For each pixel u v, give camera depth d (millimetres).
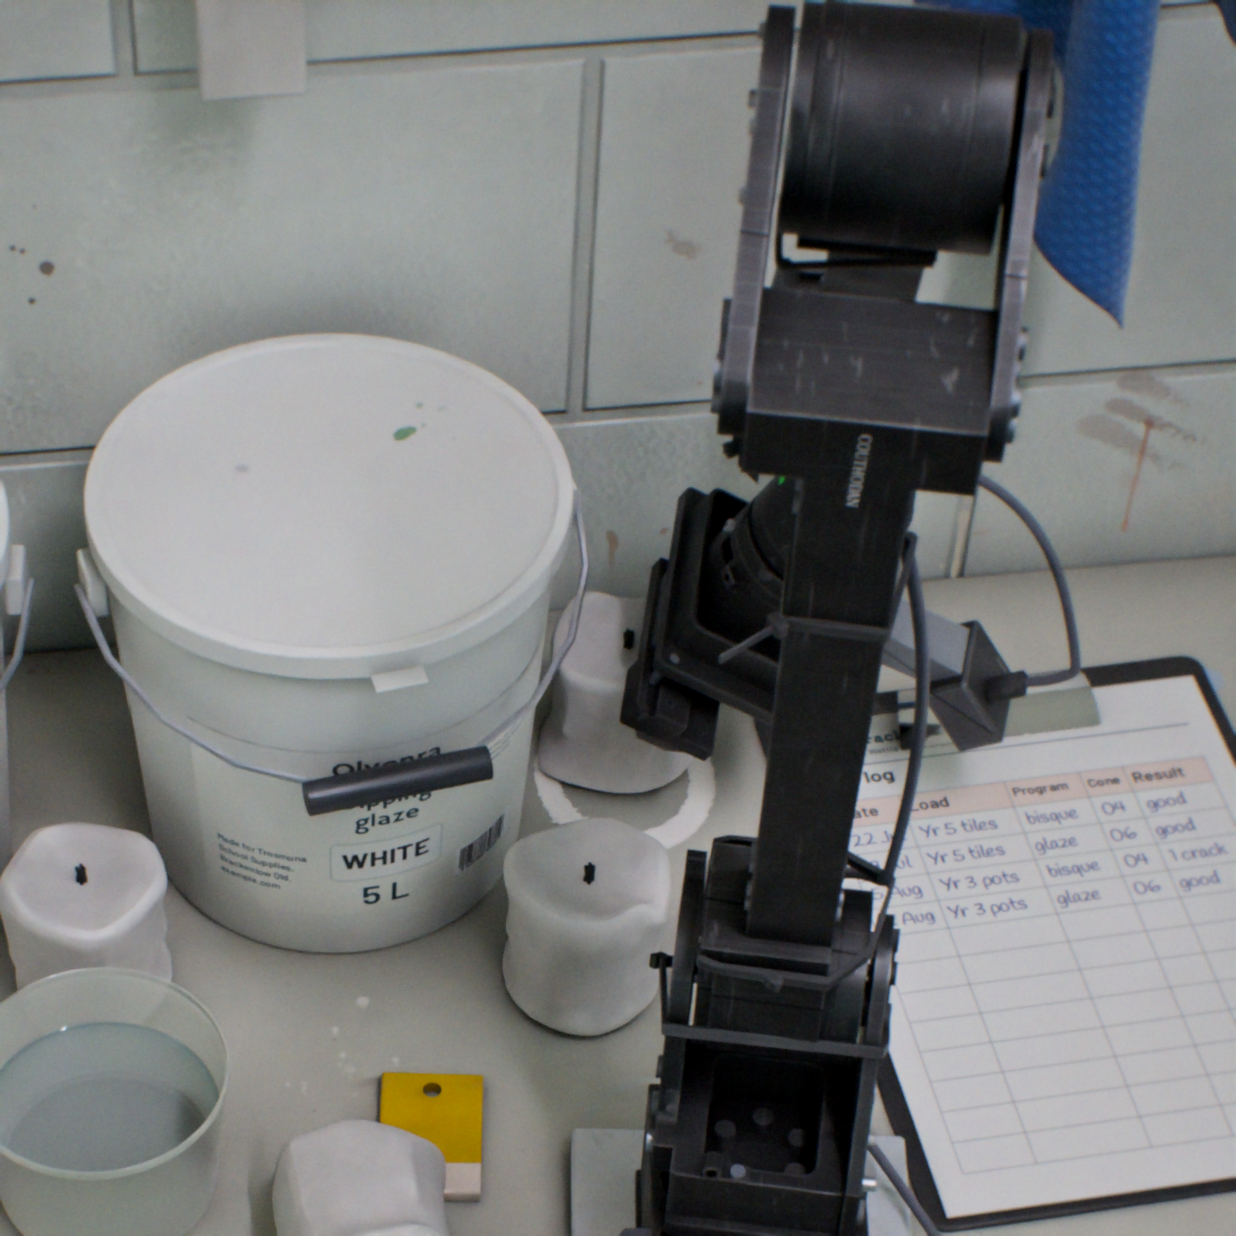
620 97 1419
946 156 928
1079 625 1636
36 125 1392
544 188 1450
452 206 1451
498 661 1381
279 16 1310
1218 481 1636
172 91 1388
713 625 1466
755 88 1424
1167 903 1509
